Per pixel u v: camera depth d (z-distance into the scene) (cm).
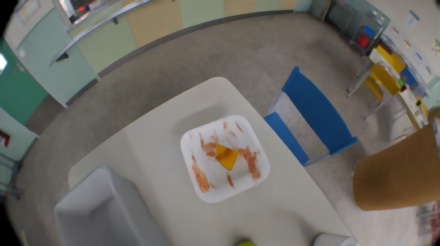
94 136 102.5
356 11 184.8
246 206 32.5
